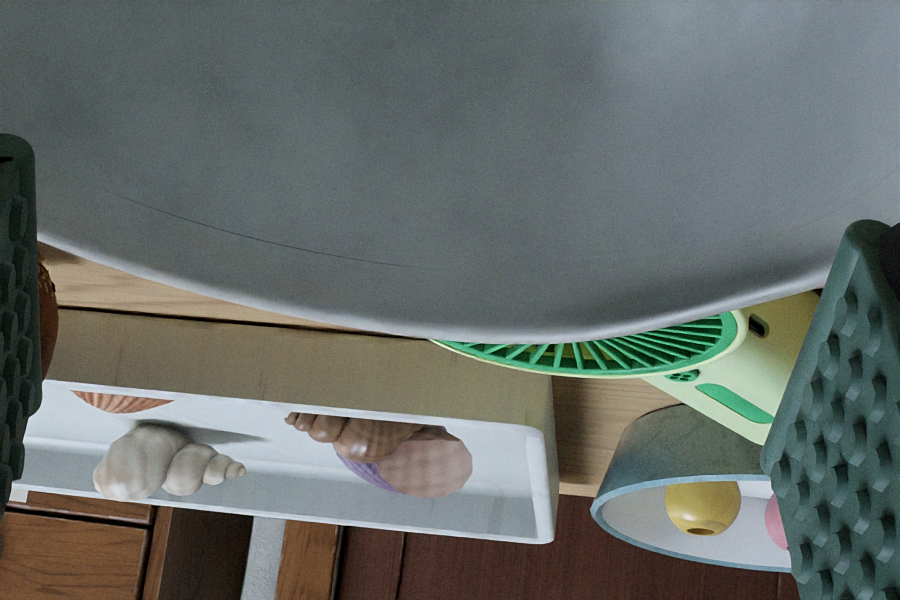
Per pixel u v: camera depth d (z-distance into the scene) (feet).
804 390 0.391
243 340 1.638
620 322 0.700
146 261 0.705
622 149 0.732
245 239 0.730
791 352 1.302
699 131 0.711
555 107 0.752
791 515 0.400
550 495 1.847
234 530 7.153
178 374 1.630
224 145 0.735
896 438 0.333
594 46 0.751
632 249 0.714
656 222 0.712
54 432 2.089
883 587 0.338
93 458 2.122
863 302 0.363
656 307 0.693
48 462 2.124
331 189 0.747
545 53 0.760
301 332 1.639
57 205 0.680
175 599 6.167
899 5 0.604
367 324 0.734
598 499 1.779
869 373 0.356
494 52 0.766
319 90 0.758
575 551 5.517
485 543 5.540
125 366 1.637
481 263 0.738
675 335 1.194
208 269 0.719
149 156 0.715
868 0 0.632
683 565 5.484
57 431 2.082
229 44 0.745
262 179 0.739
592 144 0.740
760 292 0.651
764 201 0.673
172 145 0.722
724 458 1.645
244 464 2.100
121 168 0.705
